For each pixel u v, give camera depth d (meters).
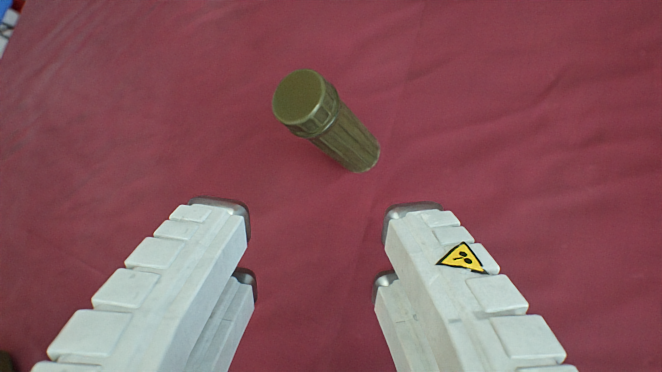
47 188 0.407
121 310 0.074
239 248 0.105
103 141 0.380
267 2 0.321
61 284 0.346
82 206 0.366
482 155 0.202
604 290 0.162
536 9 0.210
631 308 0.156
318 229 0.236
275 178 0.263
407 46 0.243
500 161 0.197
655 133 0.169
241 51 0.319
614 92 0.181
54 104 0.454
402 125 0.229
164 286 0.080
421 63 0.235
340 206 0.233
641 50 0.181
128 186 0.340
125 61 0.404
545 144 0.189
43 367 0.063
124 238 0.322
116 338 0.069
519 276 0.178
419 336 0.106
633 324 0.155
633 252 0.161
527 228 0.182
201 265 0.087
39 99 0.478
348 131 0.187
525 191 0.187
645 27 0.182
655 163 0.166
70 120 0.425
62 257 0.358
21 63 0.540
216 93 0.319
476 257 0.091
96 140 0.387
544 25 0.206
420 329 0.108
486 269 0.089
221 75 0.322
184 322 0.076
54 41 0.507
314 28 0.286
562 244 0.174
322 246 0.232
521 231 0.183
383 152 0.230
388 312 0.114
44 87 0.481
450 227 0.103
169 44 0.373
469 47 0.223
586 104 0.185
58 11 0.529
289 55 0.291
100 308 0.075
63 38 0.496
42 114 0.462
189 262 0.087
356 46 0.262
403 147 0.225
